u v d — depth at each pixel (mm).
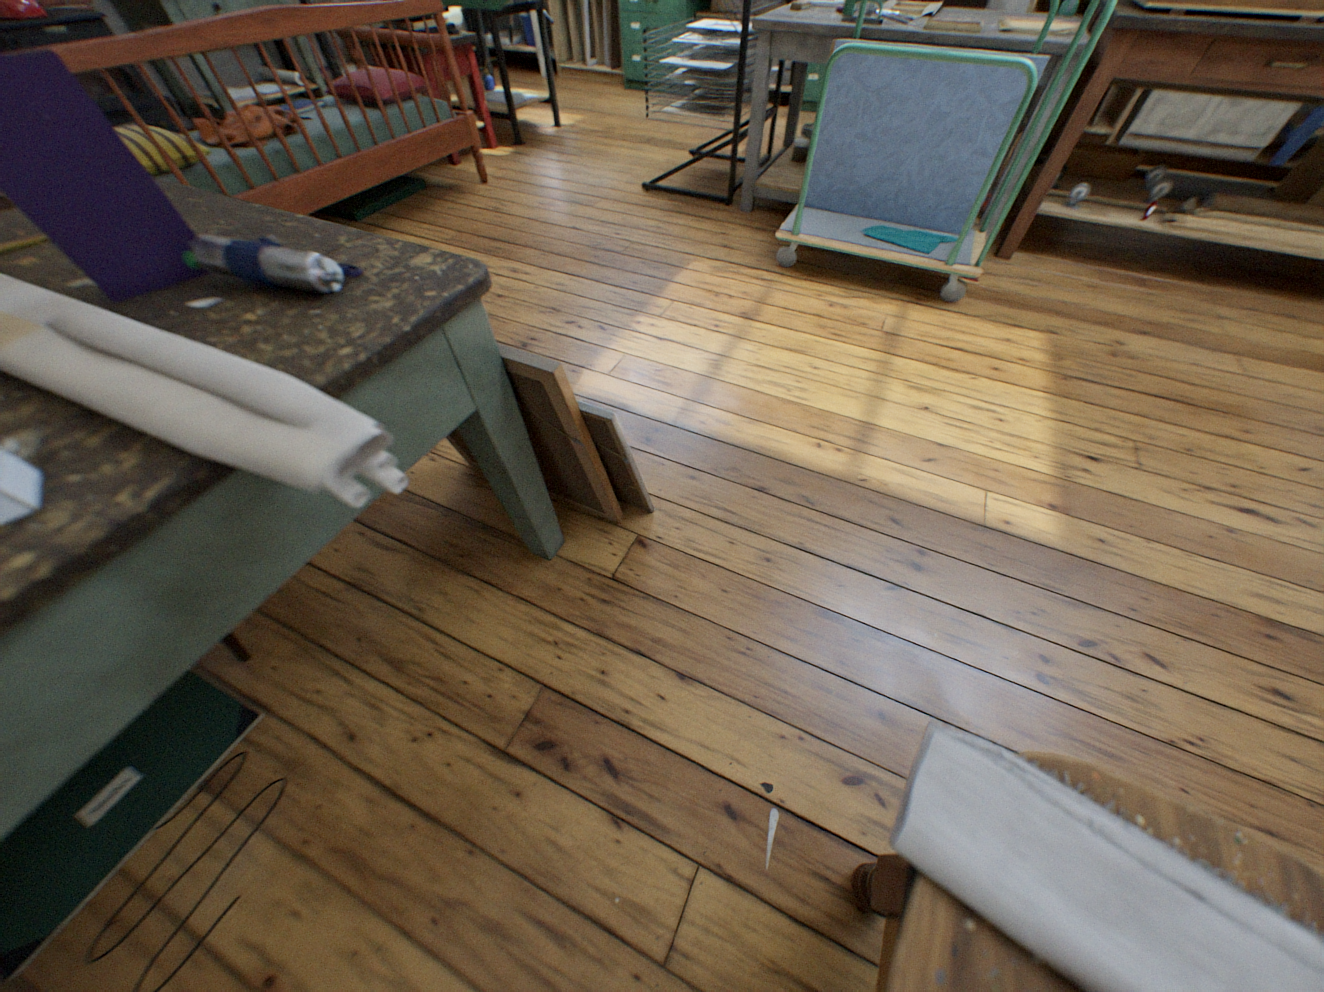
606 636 1134
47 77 513
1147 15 1679
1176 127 3419
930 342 1924
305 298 649
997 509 1388
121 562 445
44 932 791
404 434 690
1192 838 449
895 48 1589
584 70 4798
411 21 2744
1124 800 468
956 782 470
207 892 831
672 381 1749
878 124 2033
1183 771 967
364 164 2294
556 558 1269
